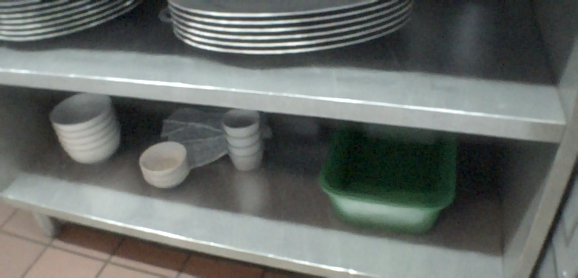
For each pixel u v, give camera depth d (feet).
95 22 2.187
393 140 2.882
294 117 3.192
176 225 2.458
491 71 1.678
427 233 2.280
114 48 2.103
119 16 2.437
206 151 2.889
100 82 1.891
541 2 1.912
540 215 1.629
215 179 2.737
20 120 2.871
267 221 2.436
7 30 2.155
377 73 1.724
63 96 3.224
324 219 2.416
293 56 1.885
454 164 2.261
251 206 2.534
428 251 2.190
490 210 2.362
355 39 1.789
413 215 2.146
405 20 1.891
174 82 1.790
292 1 1.900
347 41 1.780
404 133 2.849
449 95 1.569
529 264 1.787
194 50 2.007
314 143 2.942
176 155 2.738
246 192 2.627
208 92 1.751
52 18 2.207
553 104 1.480
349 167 2.695
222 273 2.761
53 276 2.809
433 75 1.684
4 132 2.756
